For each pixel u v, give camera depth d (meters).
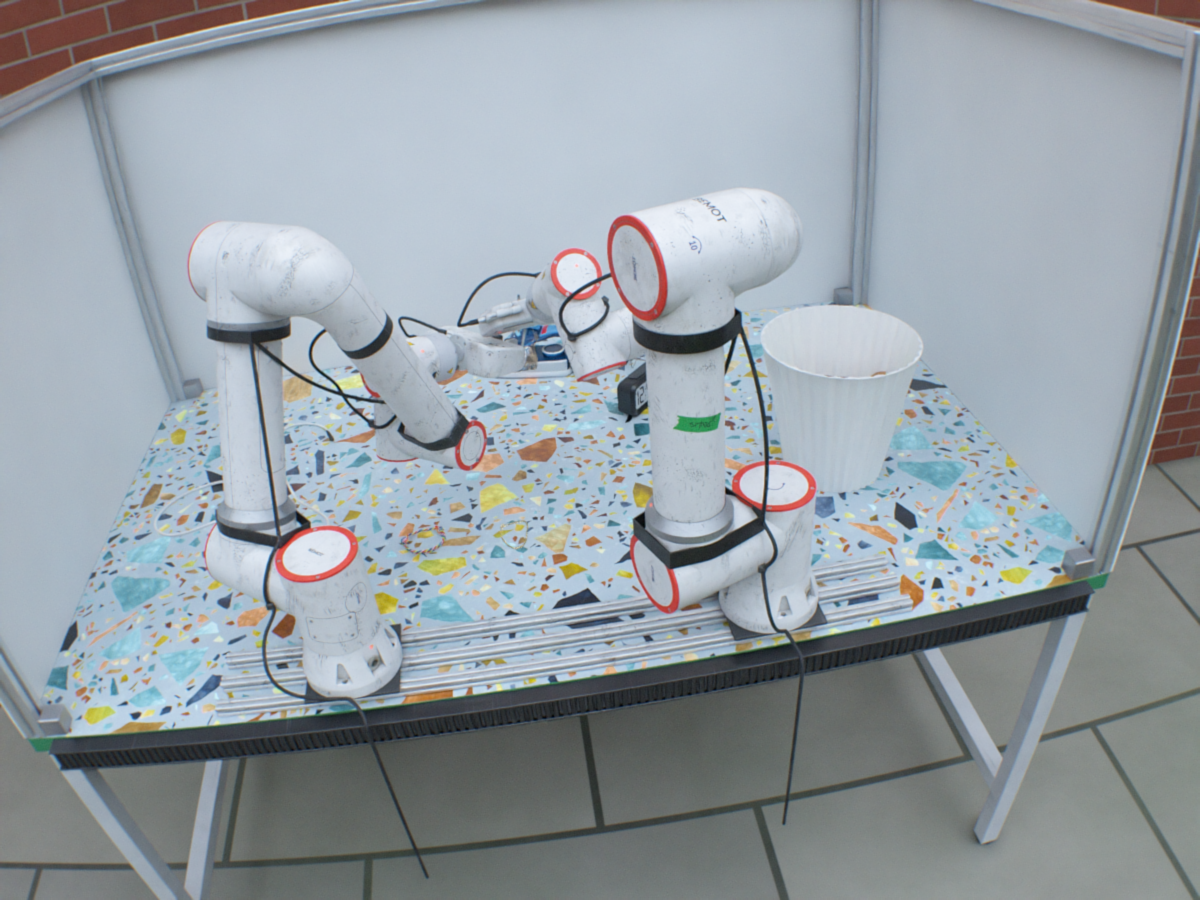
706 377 1.005
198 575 1.521
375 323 1.128
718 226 0.921
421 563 1.510
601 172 1.987
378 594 1.451
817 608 1.308
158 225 1.885
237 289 1.076
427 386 1.254
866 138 1.981
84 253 1.655
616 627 1.326
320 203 1.927
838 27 1.864
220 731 1.220
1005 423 1.629
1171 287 1.050
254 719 1.234
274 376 1.163
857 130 1.992
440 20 1.750
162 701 1.268
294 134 1.832
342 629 1.179
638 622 1.327
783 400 1.518
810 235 2.142
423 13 1.736
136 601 1.469
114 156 1.745
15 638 1.230
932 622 1.298
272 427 1.179
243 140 1.818
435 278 2.069
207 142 1.805
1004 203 1.496
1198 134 0.931
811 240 2.149
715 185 2.040
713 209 0.930
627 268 0.959
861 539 1.469
